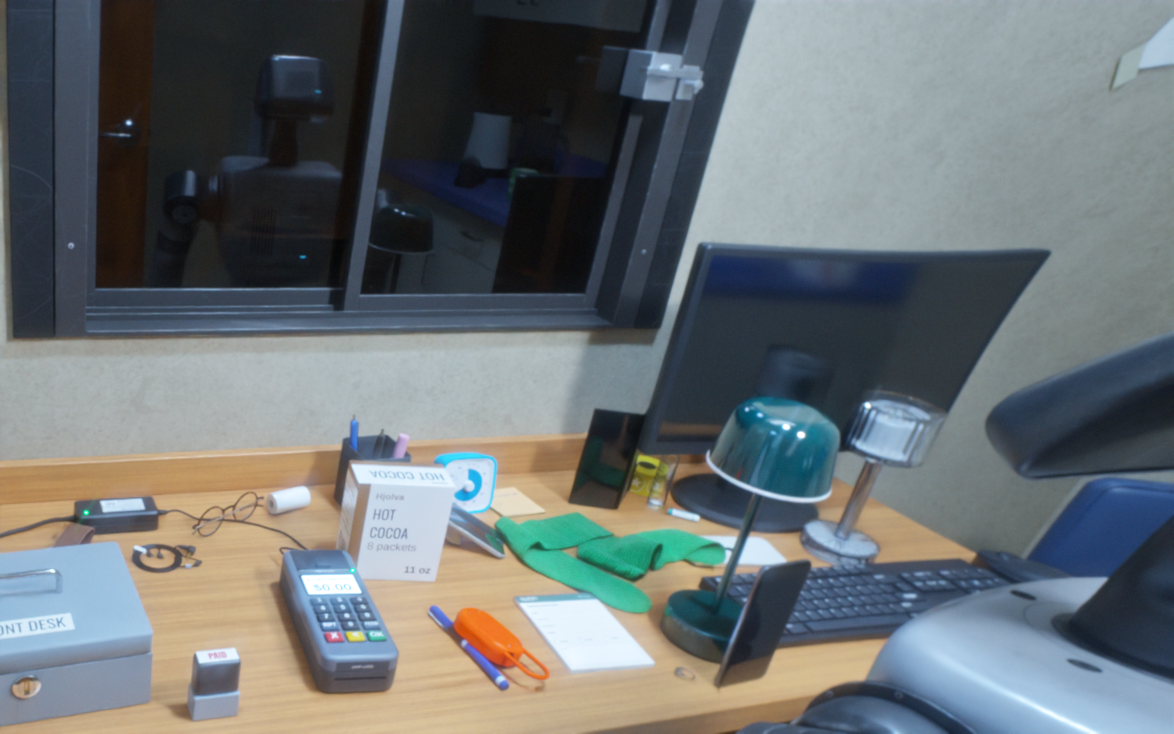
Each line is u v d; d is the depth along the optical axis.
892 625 1.146
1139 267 1.624
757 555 1.289
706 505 1.401
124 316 1.249
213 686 0.913
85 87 1.065
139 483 1.315
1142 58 1.422
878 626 1.141
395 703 0.973
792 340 1.254
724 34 1.229
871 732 0.591
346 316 1.332
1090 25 1.380
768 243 1.422
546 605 1.145
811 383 1.294
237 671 0.912
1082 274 1.607
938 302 1.268
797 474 0.951
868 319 1.260
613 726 0.966
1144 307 1.672
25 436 1.261
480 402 1.424
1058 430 0.576
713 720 1.005
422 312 1.360
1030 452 0.586
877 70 1.328
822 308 1.238
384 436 1.339
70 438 1.279
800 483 0.954
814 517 1.399
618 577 1.226
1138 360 0.559
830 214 1.426
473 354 1.381
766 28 1.253
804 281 1.213
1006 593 0.680
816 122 1.343
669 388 1.254
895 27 1.303
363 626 1.003
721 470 1.002
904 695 0.610
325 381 1.339
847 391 1.313
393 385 1.371
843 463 1.696
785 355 1.263
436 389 1.393
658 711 0.991
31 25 1.021
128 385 1.264
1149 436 0.593
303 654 1.034
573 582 1.196
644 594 1.187
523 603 1.145
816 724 0.621
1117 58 1.417
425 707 0.971
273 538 1.249
